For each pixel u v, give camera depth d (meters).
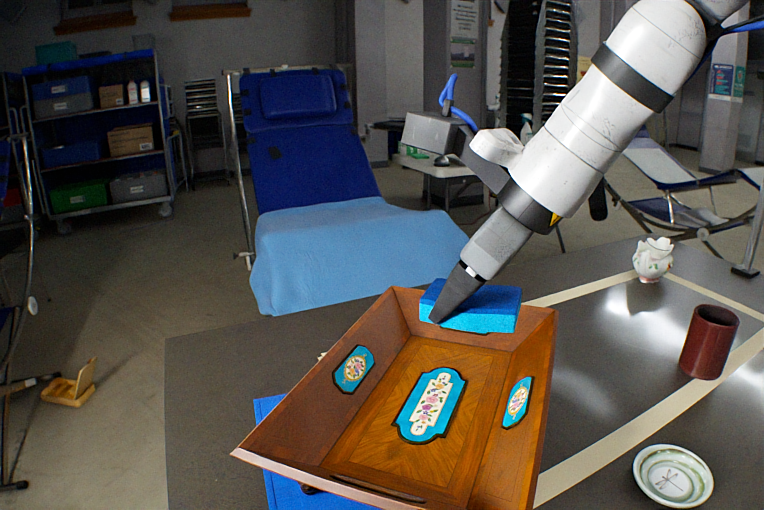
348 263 1.298
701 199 4.838
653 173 2.743
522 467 0.380
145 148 3.881
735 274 0.970
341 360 0.558
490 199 4.594
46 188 3.615
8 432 1.235
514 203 0.387
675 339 0.714
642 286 0.920
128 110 4.182
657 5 0.269
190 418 0.552
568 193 0.361
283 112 2.052
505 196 0.395
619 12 7.424
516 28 3.583
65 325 2.171
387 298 0.708
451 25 3.617
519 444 0.418
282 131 2.085
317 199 1.934
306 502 0.433
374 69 5.785
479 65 3.874
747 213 2.091
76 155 3.549
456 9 3.578
